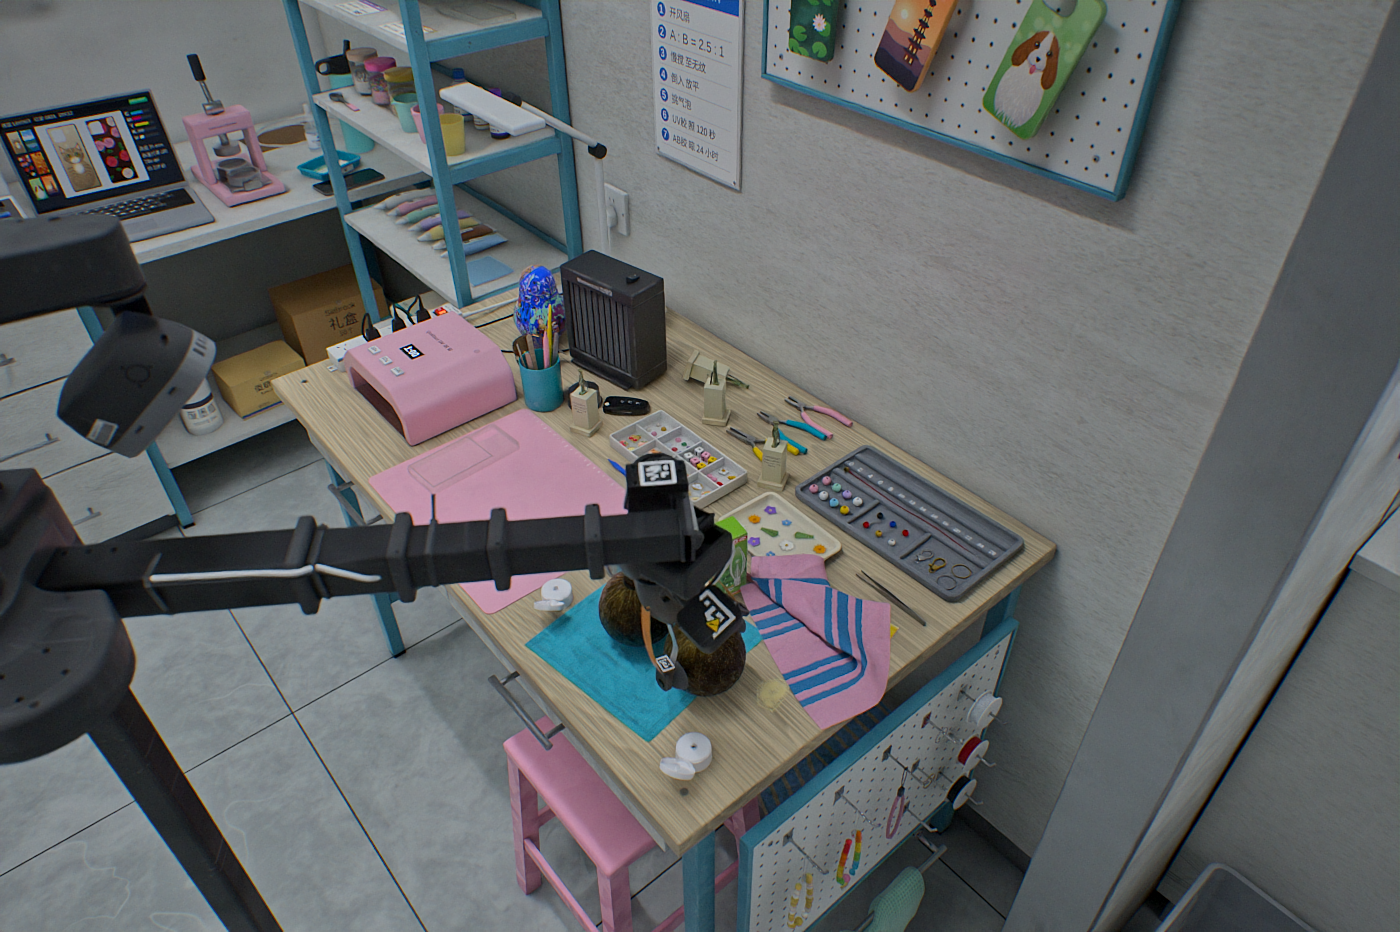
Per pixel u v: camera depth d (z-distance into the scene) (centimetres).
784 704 113.7
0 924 169.6
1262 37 88.9
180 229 214.1
